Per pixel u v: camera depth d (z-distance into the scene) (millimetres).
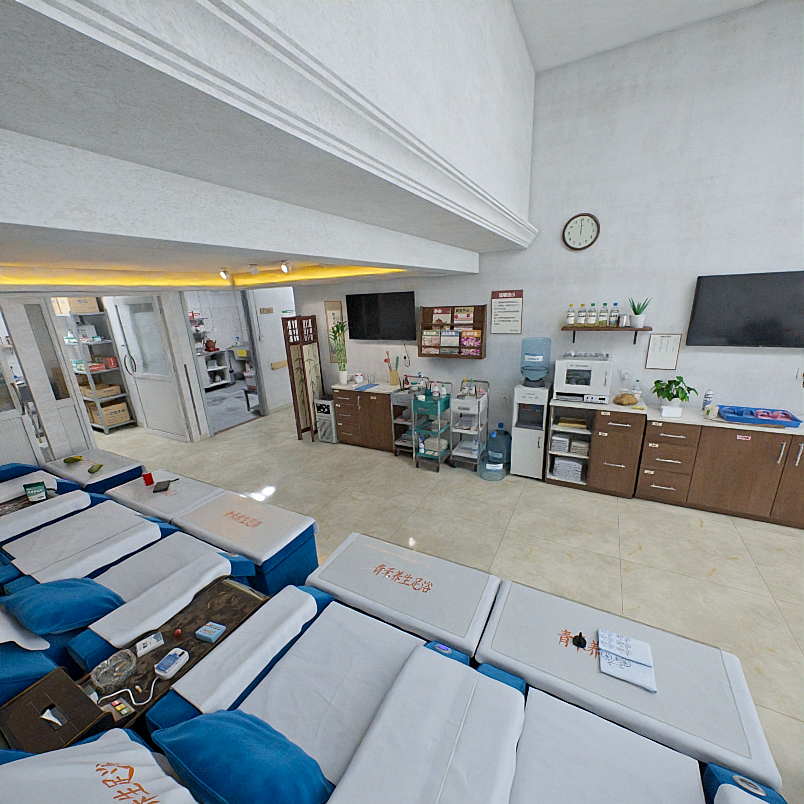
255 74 727
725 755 1112
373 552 2066
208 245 1219
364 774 1002
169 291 4570
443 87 1564
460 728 1102
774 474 2699
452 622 1604
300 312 4974
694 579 2335
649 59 2693
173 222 1095
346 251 1824
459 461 4128
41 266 3343
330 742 1181
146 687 1312
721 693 1280
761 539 2667
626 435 3065
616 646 1446
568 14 2402
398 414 4367
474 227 2203
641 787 1040
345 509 3291
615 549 2634
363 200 1478
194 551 2130
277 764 977
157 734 1005
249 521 2415
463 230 2290
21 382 5350
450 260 3021
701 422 2813
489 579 1833
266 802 872
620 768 1082
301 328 4718
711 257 2833
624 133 2874
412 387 4241
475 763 1021
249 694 1336
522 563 2540
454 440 4381
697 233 2833
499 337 3784
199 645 1465
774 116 2483
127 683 1329
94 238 1011
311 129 901
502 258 3557
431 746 1063
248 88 730
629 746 1135
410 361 4367
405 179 1321
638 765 1089
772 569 2386
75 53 559
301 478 3903
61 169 864
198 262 3596
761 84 2471
